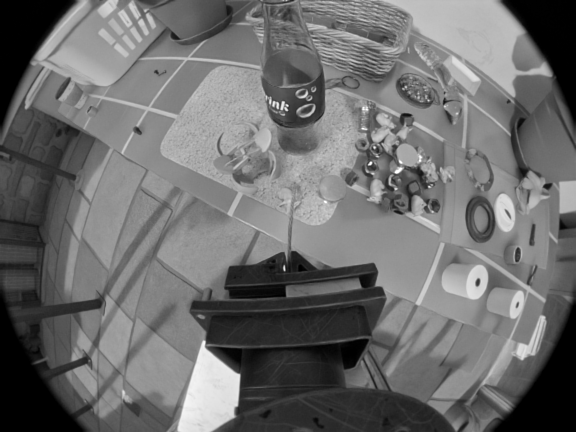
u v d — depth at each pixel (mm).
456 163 251
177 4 224
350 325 88
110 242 1231
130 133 327
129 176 1293
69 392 1041
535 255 203
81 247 1272
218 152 245
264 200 271
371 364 484
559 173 139
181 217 1187
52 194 1477
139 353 1074
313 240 260
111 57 297
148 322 1106
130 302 1142
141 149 315
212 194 284
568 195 272
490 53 218
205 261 1130
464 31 220
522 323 186
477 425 514
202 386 344
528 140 192
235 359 119
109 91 375
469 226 230
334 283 109
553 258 190
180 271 1137
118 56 314
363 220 258
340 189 221
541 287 188
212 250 1136
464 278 183
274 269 120
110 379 1049
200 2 245
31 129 950
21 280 960
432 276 235
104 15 339
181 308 1100
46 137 1199
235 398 333
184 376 1024
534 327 175
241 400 71
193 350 1050
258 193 274
